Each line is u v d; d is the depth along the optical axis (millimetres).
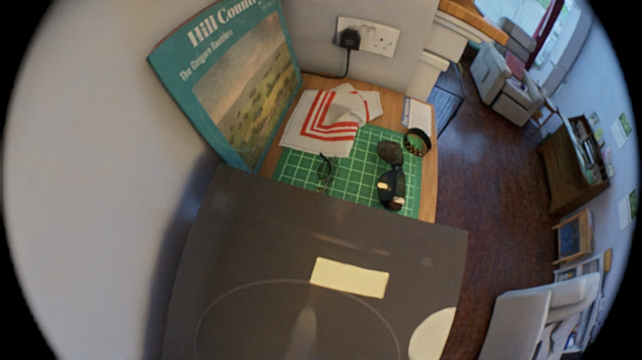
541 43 1090
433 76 502
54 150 54
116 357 83
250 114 359
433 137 482
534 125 1789
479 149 1471
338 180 420
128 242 180
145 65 151
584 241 506
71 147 78
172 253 287
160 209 249
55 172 58
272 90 410
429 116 511
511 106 1448
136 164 187
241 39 276
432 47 425
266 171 427
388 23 374
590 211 538
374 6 345
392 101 527
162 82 174
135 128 171
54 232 53
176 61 179
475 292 968
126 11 81
